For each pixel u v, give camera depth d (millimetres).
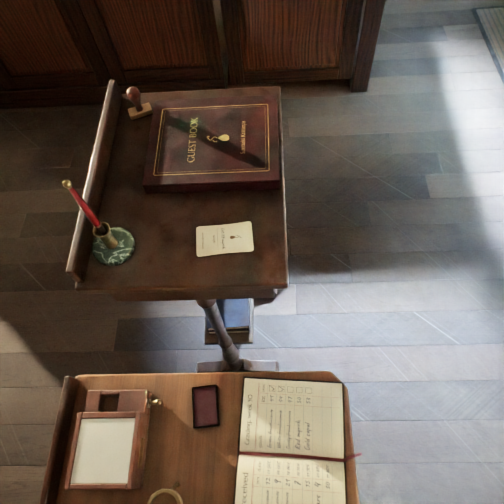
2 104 2207
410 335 1552
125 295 785
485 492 1311
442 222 1765
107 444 680
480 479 1328
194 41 1912
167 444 727
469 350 1515
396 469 1355
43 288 1731
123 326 1634
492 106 2046
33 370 1574
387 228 1767
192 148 789
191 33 1877
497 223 1747
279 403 737
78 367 1569
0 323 1669
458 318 1571
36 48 1940
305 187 1889
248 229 727
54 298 1706
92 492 699
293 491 670
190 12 1793
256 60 2000
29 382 1554
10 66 2024
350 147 1980
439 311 1589
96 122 2152
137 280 698
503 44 2236
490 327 1549
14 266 1787
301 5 1768
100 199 773
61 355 1594
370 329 1572
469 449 1369
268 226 731
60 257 1794
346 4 1773
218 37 1902
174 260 711
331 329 1580
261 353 1554
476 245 1706
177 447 723
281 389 747
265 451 708
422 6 2432
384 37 2326
